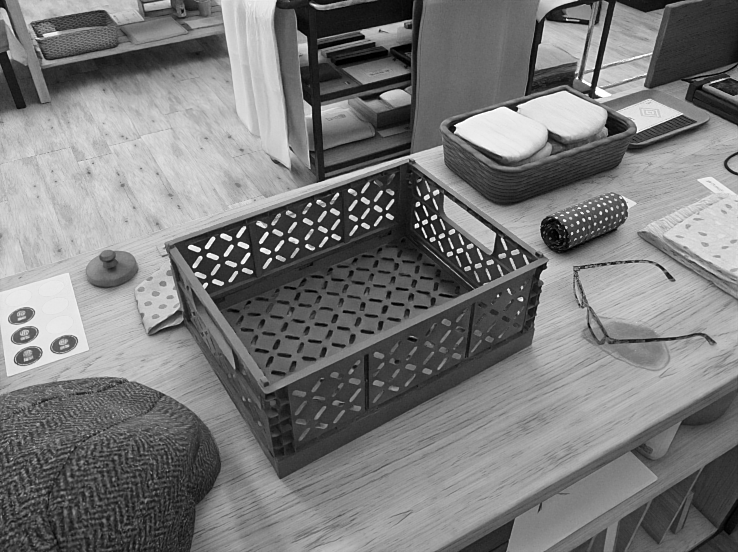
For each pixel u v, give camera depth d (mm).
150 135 3044
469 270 824
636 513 1230
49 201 2632
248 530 601
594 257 901
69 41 3282
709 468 1411
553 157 970
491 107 1096
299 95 2229
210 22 3673
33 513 443
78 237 2447
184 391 726
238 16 2246
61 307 830
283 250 822
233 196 2649
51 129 3097
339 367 596
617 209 912
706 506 1456
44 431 507
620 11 4287
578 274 874
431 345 765
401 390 676
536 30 2577
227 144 2974
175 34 3536
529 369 747
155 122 3142
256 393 608
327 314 806
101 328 802
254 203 1006
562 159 976
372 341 606
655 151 1119
